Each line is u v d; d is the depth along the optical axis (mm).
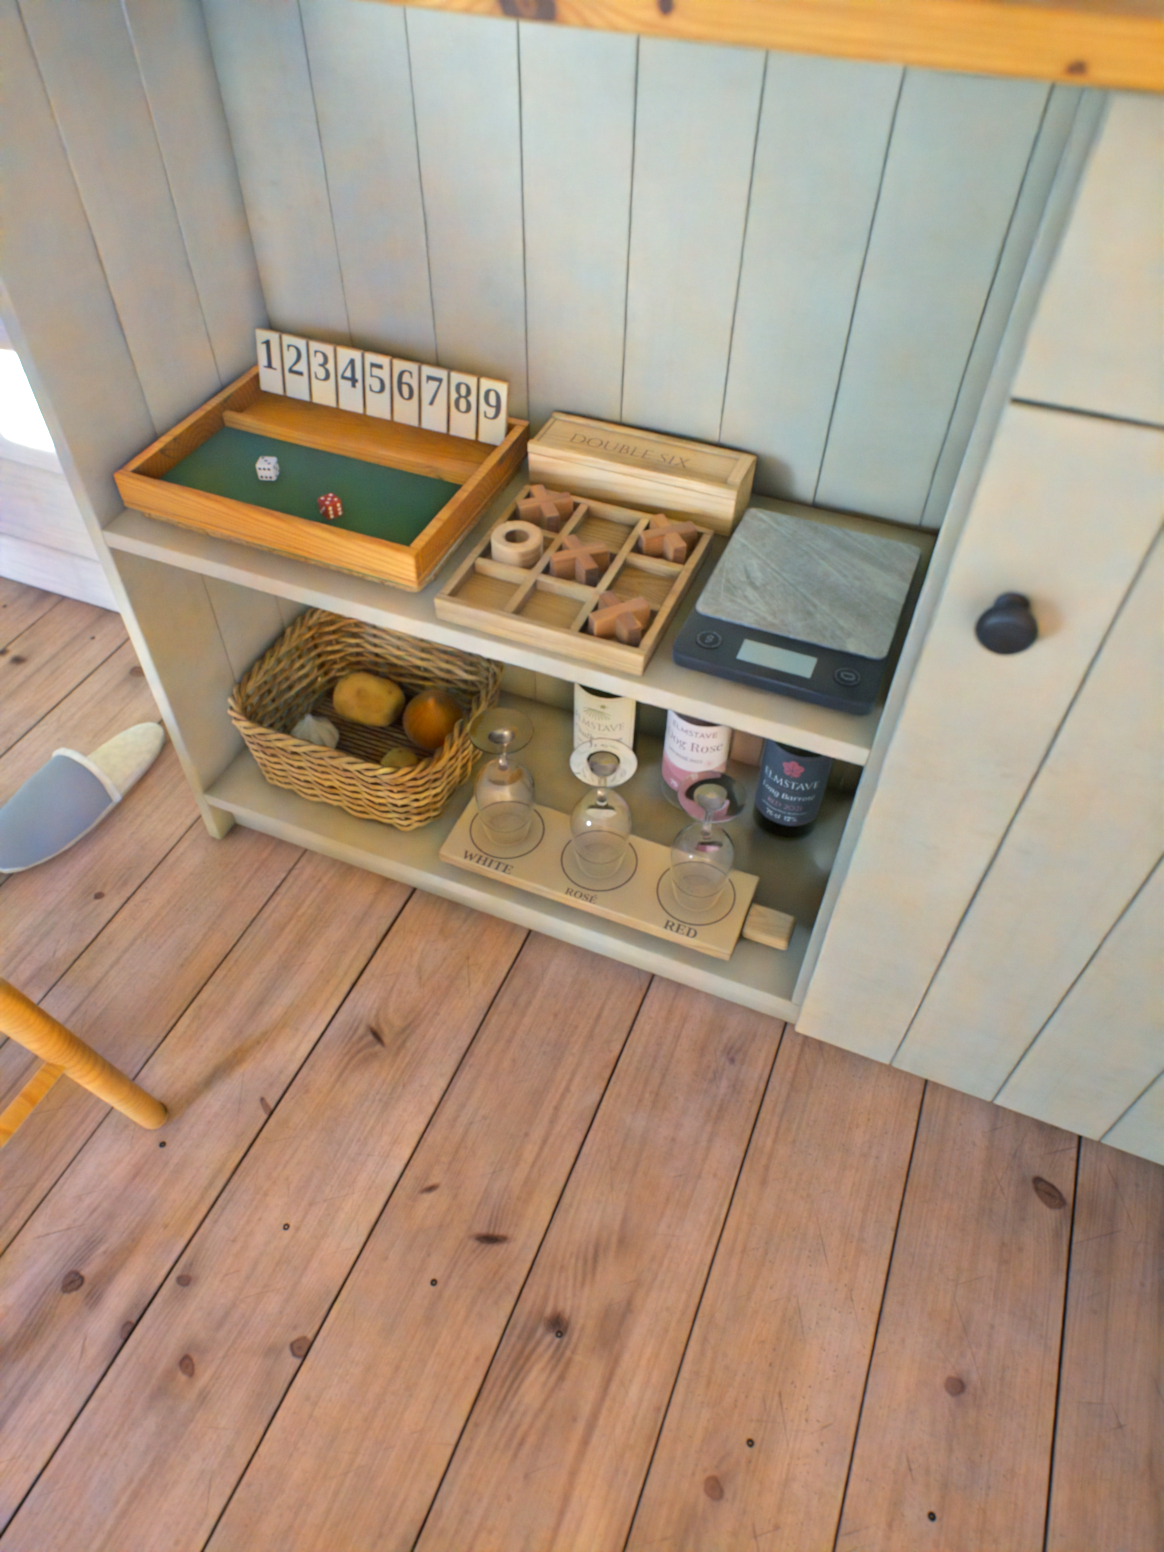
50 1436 864
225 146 952
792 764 1077
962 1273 951
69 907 1212
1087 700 642
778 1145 1029
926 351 842
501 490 986
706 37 467
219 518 908
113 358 902
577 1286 941
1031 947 814
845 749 776
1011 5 421
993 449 559
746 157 796
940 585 649
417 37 830
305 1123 1040
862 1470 850
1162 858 706
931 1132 1038
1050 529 576
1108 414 524
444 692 1287
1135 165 451
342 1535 820
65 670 1483
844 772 1214
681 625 861
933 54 440
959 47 435
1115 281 483
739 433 956
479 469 932
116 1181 1002
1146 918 747
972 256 783
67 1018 1117
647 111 802
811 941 953
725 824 1187
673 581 884
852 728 782
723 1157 1020
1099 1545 820
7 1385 888
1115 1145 952
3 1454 855
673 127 802
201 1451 856
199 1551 813
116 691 1455
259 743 1150
